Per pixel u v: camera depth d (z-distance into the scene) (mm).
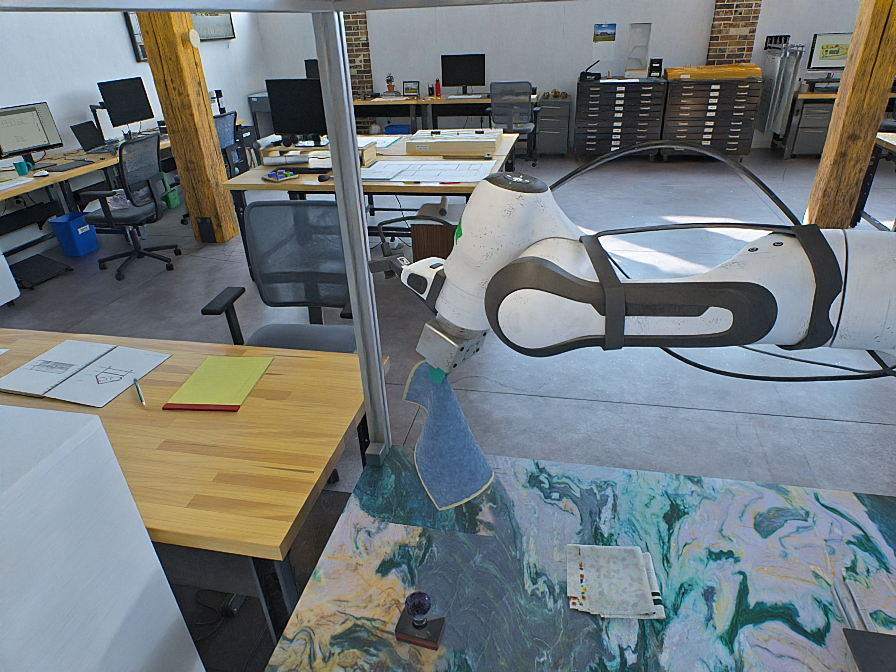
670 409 2757
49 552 906
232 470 1365
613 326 522
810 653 914
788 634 943
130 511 1075
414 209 5467
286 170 4130
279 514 1236
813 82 6832
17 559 852
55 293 4298
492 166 4011
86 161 4793
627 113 7045
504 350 3306
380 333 3545
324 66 968
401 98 7881
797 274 498
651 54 7527
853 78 3680
